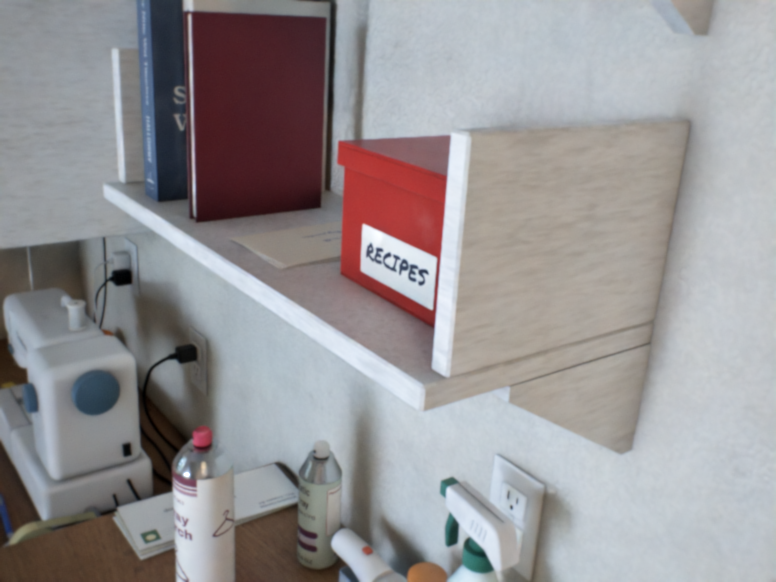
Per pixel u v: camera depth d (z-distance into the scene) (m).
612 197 0.567
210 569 0.899
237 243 0.783
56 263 2.016
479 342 0.531
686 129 0.594
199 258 0.779
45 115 1.337
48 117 1.341
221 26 0.795
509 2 0.723
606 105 0.655
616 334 0.622
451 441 0.895
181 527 0.884
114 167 1.432
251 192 0.871
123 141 0.974
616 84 0.644
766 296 0.569
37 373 1.236
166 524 1.088
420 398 0.517
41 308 1.434
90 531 1.077
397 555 1.025
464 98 0.791
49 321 1.381
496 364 0.552
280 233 0.814
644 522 0.690
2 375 1.808
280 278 0.693
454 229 0.494
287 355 1.187
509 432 0.814
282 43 0.840
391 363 0.543
